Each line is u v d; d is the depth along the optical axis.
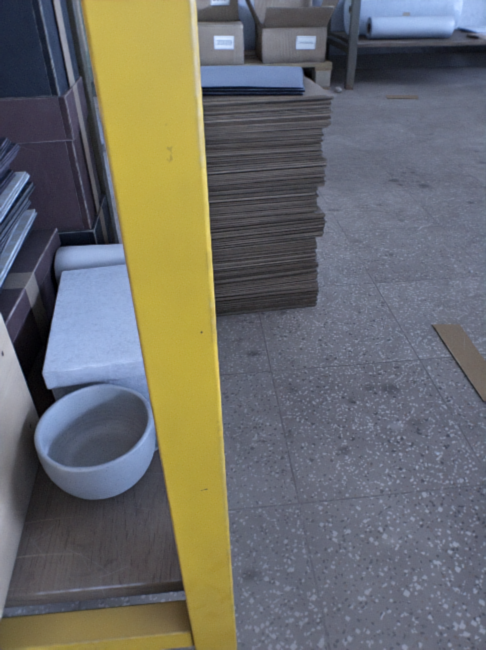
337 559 0.557
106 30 0.141
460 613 0.507
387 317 0.938
